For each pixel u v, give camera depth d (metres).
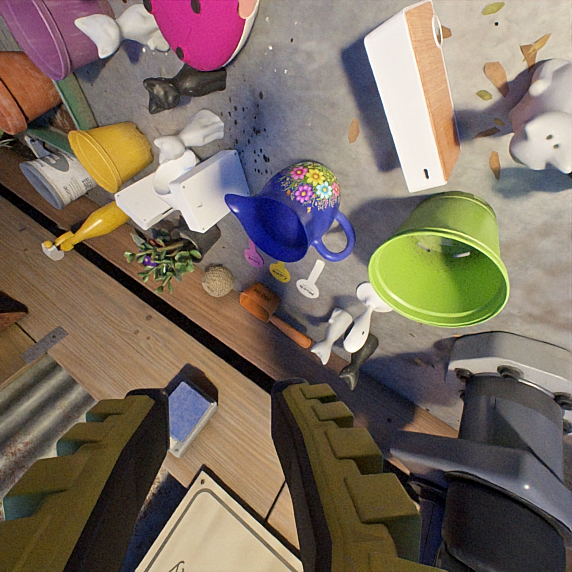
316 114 0.324
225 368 0.676
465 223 0.240
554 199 0.251
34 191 0.997
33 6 0.385
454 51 0.225
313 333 0.688
